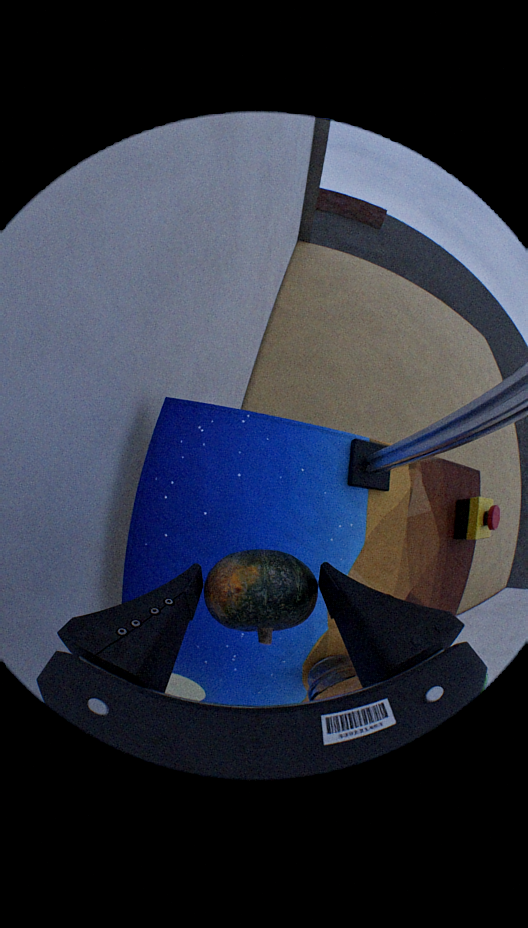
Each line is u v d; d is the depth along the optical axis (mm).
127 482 285
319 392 1326
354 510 237
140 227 118
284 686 160
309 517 234
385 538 226
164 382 333
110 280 133
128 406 251
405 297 1805
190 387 452
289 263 1810
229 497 239
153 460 247
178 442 254
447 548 217
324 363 1393
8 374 66
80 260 83
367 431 1264
